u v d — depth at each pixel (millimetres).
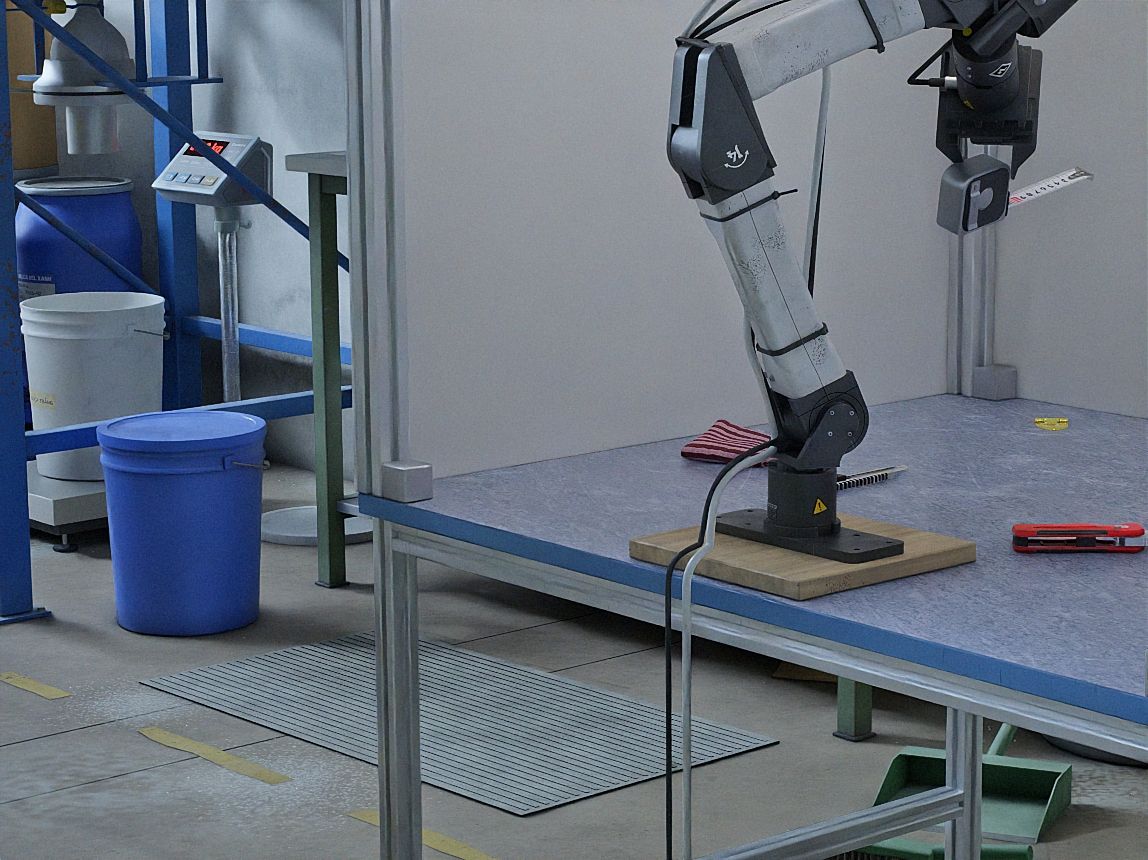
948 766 3516
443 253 2924
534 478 2955
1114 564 2547
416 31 2864
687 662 2484
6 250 5168
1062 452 3068
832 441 2520
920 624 2342
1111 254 3270
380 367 2843
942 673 2297
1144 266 3235
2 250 5163
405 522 2836
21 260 6807
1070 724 2202
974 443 3123
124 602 5177
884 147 3318
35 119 6980
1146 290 3237
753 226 2478
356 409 2878
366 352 2860
